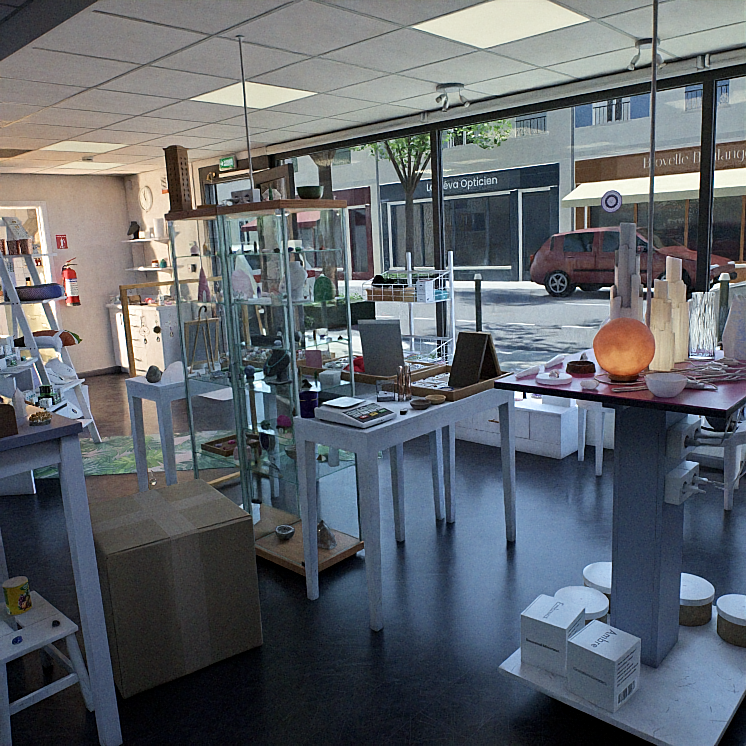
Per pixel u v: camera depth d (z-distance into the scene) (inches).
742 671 79.67
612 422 176.02
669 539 79.93
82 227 312.75
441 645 96.05
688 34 129.30
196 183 284.58
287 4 102.62
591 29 123.56
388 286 198.92
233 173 264.14
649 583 79.78
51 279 304.26
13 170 279.23
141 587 86.51
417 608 106.02
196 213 119.28
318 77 149.79
